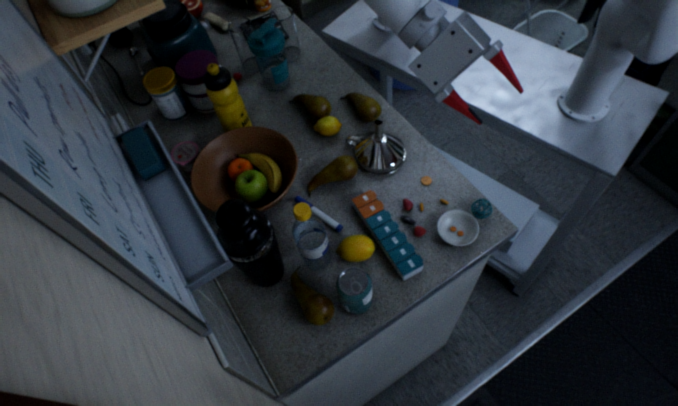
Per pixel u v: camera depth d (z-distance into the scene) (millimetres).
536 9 2702
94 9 738
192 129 1209
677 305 1706
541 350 1668
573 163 1093
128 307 368
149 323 396
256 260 799
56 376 214
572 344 1668
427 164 1074
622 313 1710
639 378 1585
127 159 729
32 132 355
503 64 637
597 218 1932
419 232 956
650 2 786
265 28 1116
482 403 1586
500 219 977
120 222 459
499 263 1725
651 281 1764
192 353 475
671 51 865
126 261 382
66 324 252
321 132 1122
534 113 1151
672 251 1821
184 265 616
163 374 354
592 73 1020
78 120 556
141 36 1453
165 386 342
